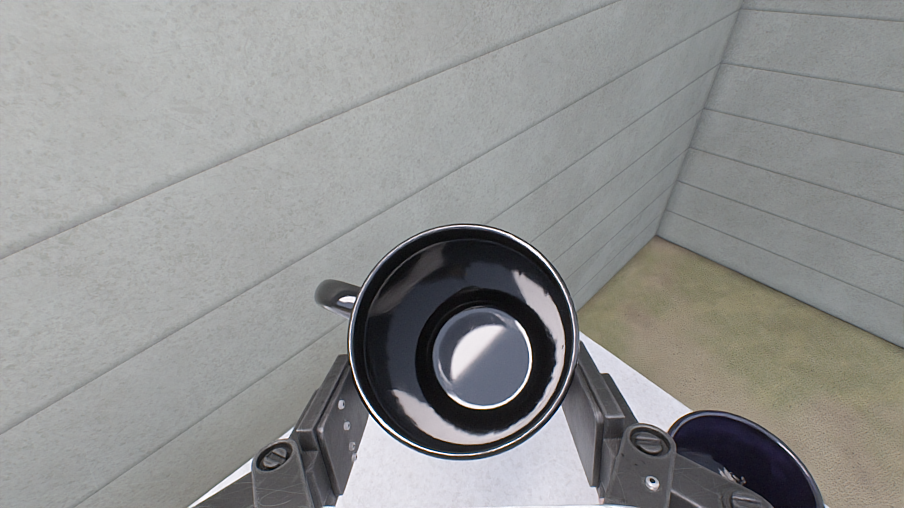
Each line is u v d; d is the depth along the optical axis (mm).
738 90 1133
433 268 174
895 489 902
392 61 411
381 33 387
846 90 949
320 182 425
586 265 1212
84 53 253
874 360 1140
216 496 92
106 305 339
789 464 231
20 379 320
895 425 1003
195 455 499
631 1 657
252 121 346
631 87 816
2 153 249
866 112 941
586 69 667
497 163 629
